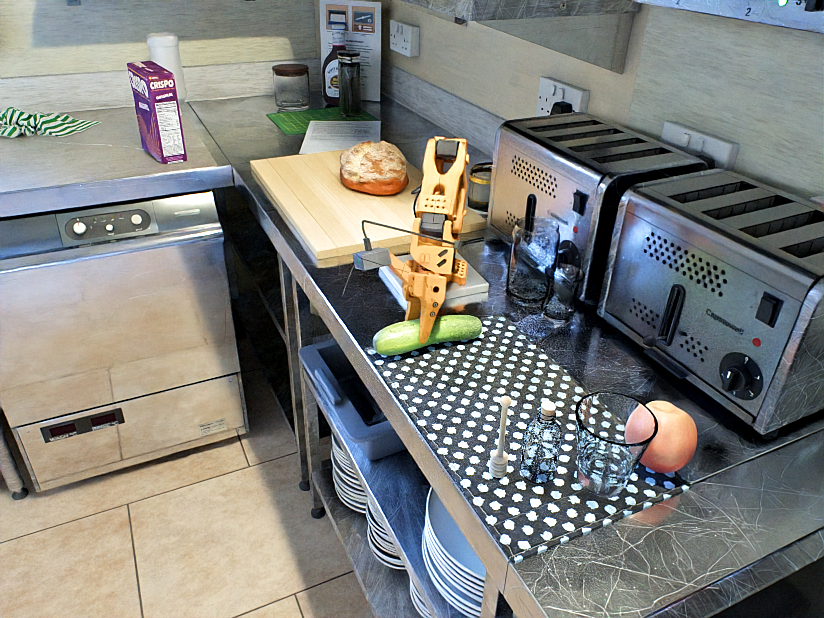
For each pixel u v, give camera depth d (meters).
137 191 1.537
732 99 1.034
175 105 1.535
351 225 1.272
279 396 1.964
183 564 1.666
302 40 2.166
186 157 1.606
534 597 0.612
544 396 0.861
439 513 1.015
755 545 0.668
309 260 1.181
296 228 1.283
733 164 1.055
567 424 0.815
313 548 1.716
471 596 0.945
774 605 0.595
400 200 1.387
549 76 1.434
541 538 0.666
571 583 0.625
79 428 1.750
